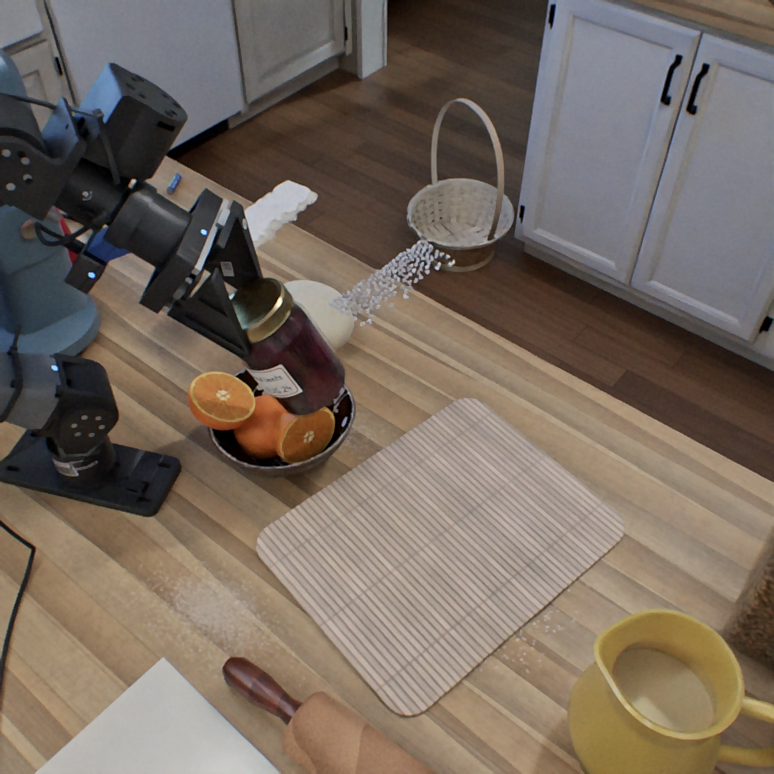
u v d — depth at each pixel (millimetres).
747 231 2010
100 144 656
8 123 622
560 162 2237
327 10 3049
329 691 780
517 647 811
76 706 769
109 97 652
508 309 2455
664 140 2002
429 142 3039
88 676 788
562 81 2089
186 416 998
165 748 743
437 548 877
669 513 915
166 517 904
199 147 3000
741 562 876
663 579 861
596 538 887
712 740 639
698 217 2071
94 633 816
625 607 840
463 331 1100
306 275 1170
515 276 2553
